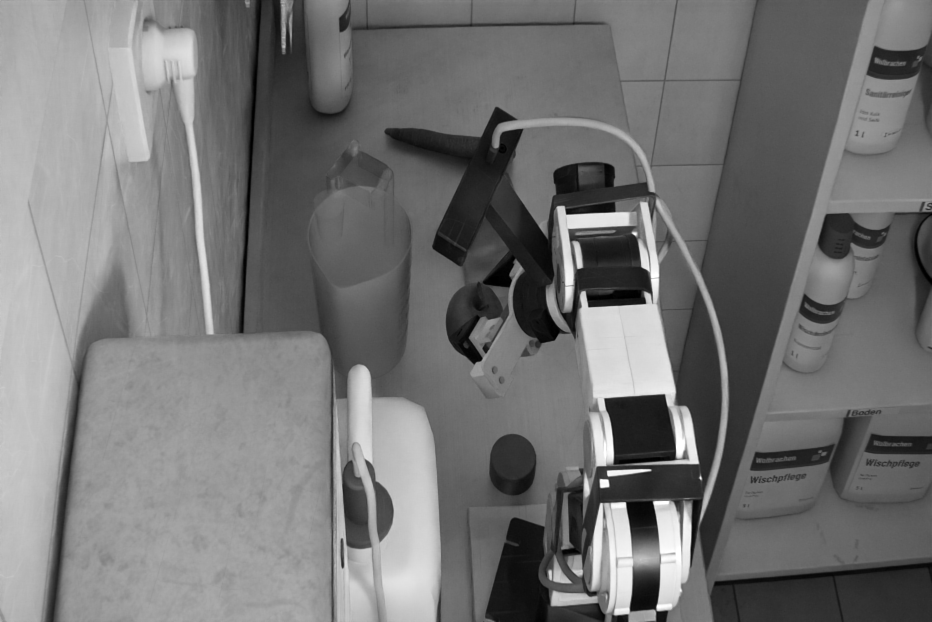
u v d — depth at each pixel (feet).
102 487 1.949
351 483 3.203
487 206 3.561
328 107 5.402
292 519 1.931
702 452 7.166
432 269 4.996
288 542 1.909
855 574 7.543
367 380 3.549
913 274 6.654
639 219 3.520
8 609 1.655
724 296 6.619
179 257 3.245
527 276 3.871
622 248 3.412
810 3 5.104
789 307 5.591
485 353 3.918
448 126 5.427
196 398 2.046
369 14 5.790
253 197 4.949
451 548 4.331
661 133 6.404
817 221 5.230
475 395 4.678
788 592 7.470
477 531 4.328
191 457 1.985
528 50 5.707
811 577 7.516
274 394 2.055
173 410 2.032
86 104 2.211
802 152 5.290
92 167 2.254
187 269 3.377
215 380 2.066
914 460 7.123
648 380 3.186
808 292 5.918
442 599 4.226
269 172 5.253
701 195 6.720
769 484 7.104
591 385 3.178
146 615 1.834
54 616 1.845
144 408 2.032
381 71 5.603
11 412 1.710
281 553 1.899
